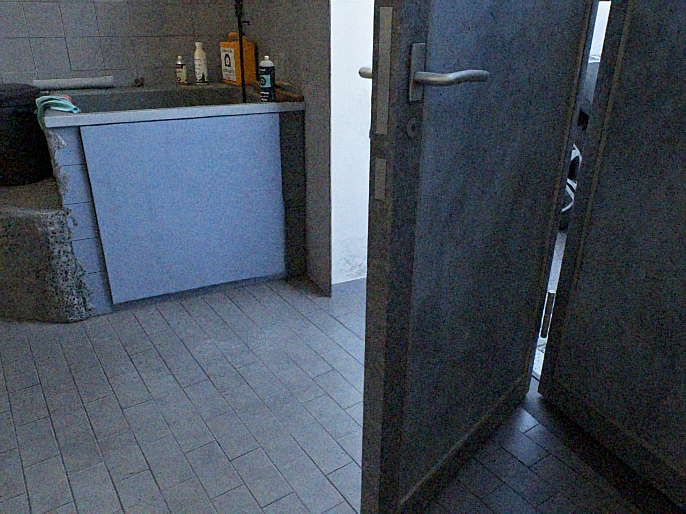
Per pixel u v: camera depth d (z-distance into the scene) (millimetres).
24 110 2285
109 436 1665
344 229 2356
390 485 1211
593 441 1650
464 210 1139
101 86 2689
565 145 1458
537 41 1179
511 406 1738
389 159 883
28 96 2310
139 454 1598
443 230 1094
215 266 2439
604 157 1456
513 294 1502
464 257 1202
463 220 1148
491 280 1355
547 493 1476
